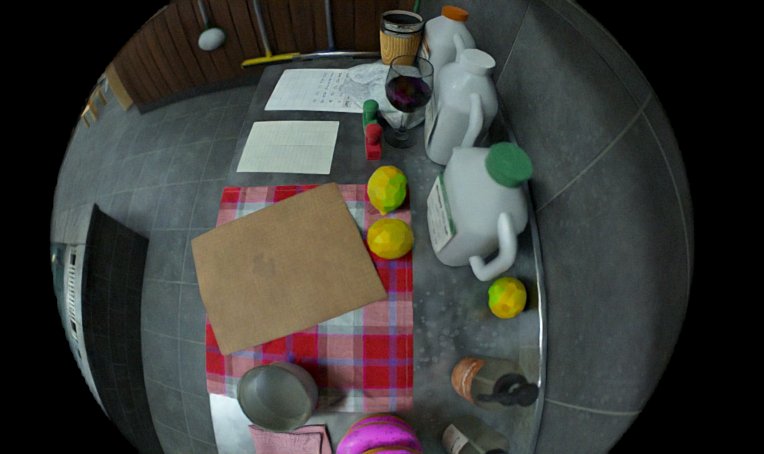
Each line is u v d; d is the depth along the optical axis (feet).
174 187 4.717
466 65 1.064
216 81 5.195
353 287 1.433
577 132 0.920
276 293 1.412
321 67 1.956
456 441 0.988
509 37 1.282
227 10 3.263
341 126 1.756
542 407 1.042
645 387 0.398
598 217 0.853
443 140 1.443
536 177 1.323
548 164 1.195
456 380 1.180
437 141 1.482
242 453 1.130
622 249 0.711
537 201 1.331
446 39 1.352
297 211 1.552
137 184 4.757
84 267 2.419
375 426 0.958
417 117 1.749
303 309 1.393
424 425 1.233
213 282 1.400
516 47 1.244
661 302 0.466
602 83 0.652
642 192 0.584
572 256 1.033
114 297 3.208
